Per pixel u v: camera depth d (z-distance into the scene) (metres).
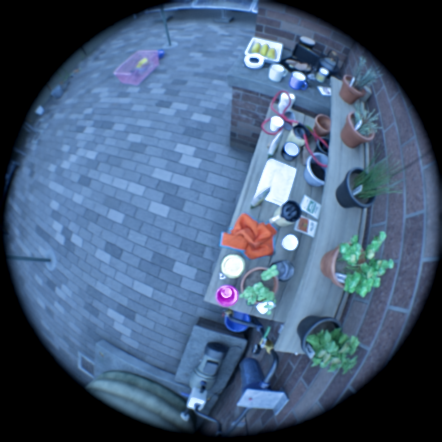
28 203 1.772
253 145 1.701
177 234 1.695
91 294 1.582
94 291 1.588
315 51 0.936
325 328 0.386
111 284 1.607
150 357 1.471
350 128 0.480
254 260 0.849
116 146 1.869
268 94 1.030
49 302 1.535
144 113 1.945
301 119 0.985
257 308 0.774
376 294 0.377
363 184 0.421
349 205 0.480
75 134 1.938
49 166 1.863
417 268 0.255
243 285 0.731
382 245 0.425
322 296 0.477
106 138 1.896
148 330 1.530
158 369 1.423
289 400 0.454
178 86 2.019
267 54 1.012
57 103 2.120
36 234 1.691
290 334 0.459
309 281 0.487
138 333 1.521
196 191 1.765
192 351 1.243
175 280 1.623
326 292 0.479
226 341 1.261
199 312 1.571
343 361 0.273
